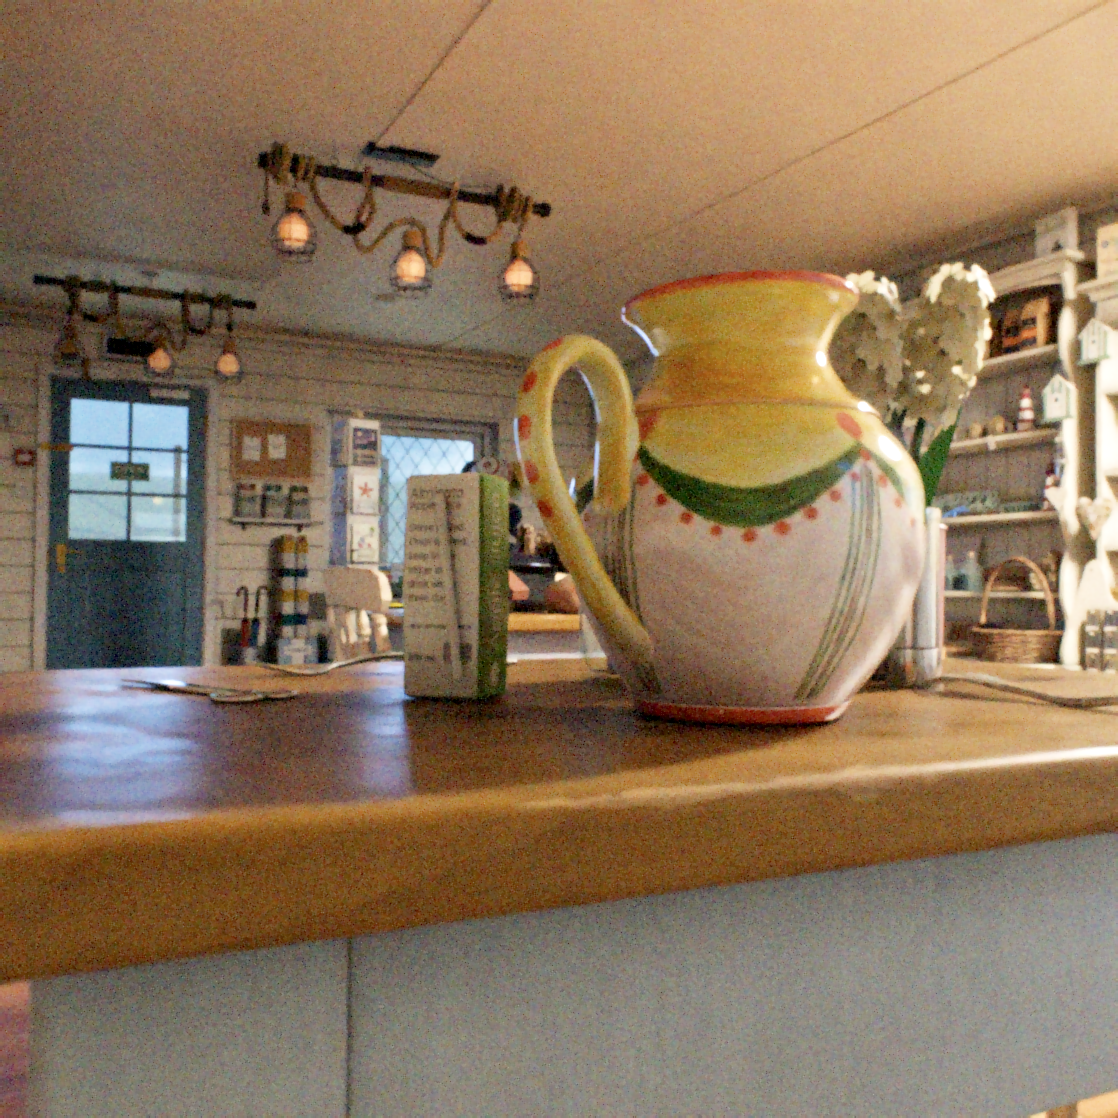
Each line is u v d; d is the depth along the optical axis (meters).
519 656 2.281
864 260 4.700
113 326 6.224
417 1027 0.332
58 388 6.091
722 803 0.333
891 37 2.724
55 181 3.924
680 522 0.439
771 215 4.139
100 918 0.254
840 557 0.436
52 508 6.065
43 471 6.034
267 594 6.574
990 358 4.196
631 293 5.395
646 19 2.659
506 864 0.300
